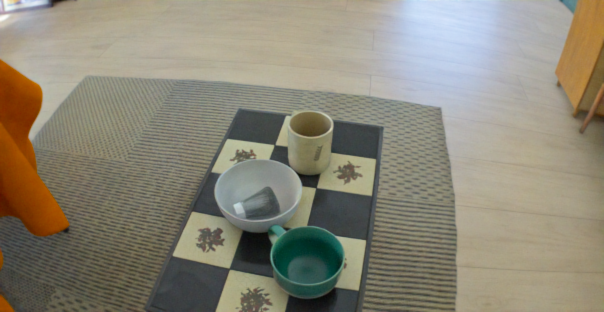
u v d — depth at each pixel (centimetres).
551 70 201.5
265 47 202.4
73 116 162.7
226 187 76.7
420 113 164.5
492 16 250.6
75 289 104.2
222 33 214.7
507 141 154.5
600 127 165.2
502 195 133.7
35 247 113.4
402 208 129.2
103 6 258.6
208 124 157.6
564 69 175.6
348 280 67.7
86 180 135.6
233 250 71.8
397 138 153.1
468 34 224.3
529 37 231.6
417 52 203.0
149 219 124.4
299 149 79.9
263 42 206.4
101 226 121.5
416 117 162.5
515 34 232.2
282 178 78.7
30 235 116.6
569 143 155.2
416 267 113.5
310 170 83.5
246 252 71.6
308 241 68.5
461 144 152.4
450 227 123.5
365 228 75.6
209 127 156.3
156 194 131.9
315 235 67.1
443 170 141.4
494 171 142.1
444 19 237.7
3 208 91.3
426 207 129.4
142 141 150.6
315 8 239.8
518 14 260.7
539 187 136.3
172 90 174.6
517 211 128.4
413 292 107.6
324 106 166.2
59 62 200.7
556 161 146.6
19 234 116.5
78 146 148.6
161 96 171.4
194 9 241.4
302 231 66.5
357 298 65.4
